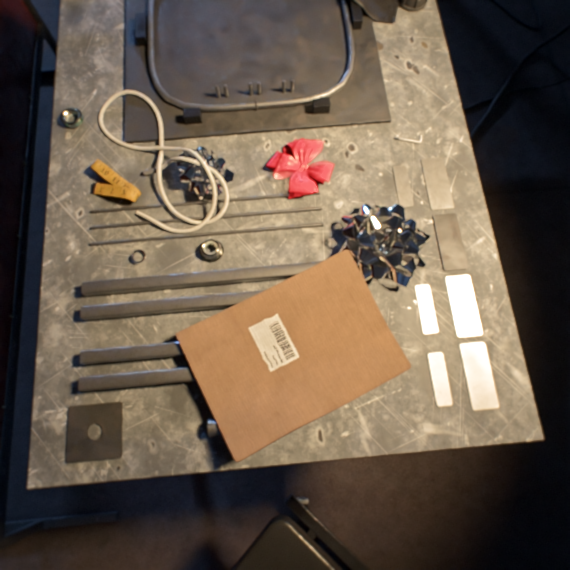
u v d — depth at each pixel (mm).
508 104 1761
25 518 1344
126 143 797
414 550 1312
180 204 759
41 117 1759
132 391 674
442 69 842
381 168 782
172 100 804
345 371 676
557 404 1429
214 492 1361
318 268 695
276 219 755
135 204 765
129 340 697
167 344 675
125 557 1312
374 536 1324
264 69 835
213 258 726
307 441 652
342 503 1350
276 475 1374
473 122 1738
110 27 877
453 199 763
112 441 651
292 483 1367
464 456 1386
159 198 768
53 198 769
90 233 750
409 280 690
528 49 1838
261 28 864
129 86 826
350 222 752
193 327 675
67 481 638
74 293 720
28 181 1403
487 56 1829
